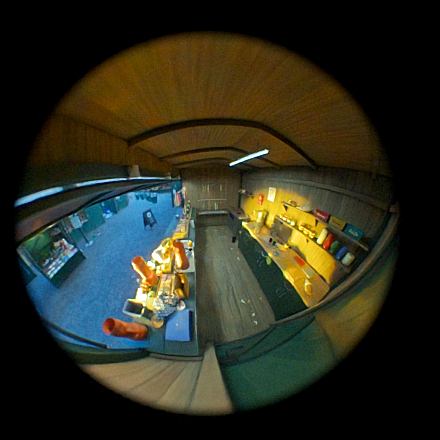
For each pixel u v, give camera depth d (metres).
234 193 3.257
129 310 0.431
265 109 0.270
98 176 0.234
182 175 2.758
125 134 0.322
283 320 0.573
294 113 0.199
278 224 1.599
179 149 0.963
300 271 0.791
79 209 0.465
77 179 0.131
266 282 1.222
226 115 0.390
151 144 0.616
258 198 2.123
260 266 1.449
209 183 2.993
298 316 0.414
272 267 1.133
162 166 1.221
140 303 0.487
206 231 3.439
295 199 1.130
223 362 0.166
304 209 0.844
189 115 0.361
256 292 1.336
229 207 3.475
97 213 3.654
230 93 0.192
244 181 2.843
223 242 2.822
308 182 0.809
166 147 0.796
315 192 0.751
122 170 0.395
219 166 2.745
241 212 3.045
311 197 0.830
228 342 0.595
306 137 0.334
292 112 0.200
